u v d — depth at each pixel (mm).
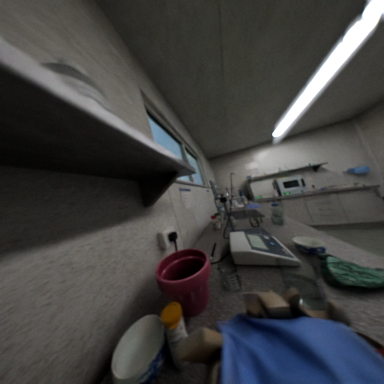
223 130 1834
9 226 160
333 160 2246
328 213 1813
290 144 2484
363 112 1978
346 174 2184
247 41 780
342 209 1757
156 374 152
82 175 261
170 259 326
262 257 341
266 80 1091
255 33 746
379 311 191
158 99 905
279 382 91
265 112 1560
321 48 897
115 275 260
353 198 1714
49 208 199
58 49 299
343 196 1752
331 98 1498
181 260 337
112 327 227
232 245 406
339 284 238
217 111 1392
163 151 226
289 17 700
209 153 2732
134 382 139
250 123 1763
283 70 1021
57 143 140
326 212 1821
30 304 156
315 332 118
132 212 354
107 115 124
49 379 152
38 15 280
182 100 1158
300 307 143
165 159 249
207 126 1659
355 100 1624
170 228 468
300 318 132
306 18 716
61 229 205
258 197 2276
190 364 166
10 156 150
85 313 200
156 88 944
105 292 234
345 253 343
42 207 192
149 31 663
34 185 192
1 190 163
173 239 428
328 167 2272
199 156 1948
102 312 221
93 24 459
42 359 152
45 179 206
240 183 2842
